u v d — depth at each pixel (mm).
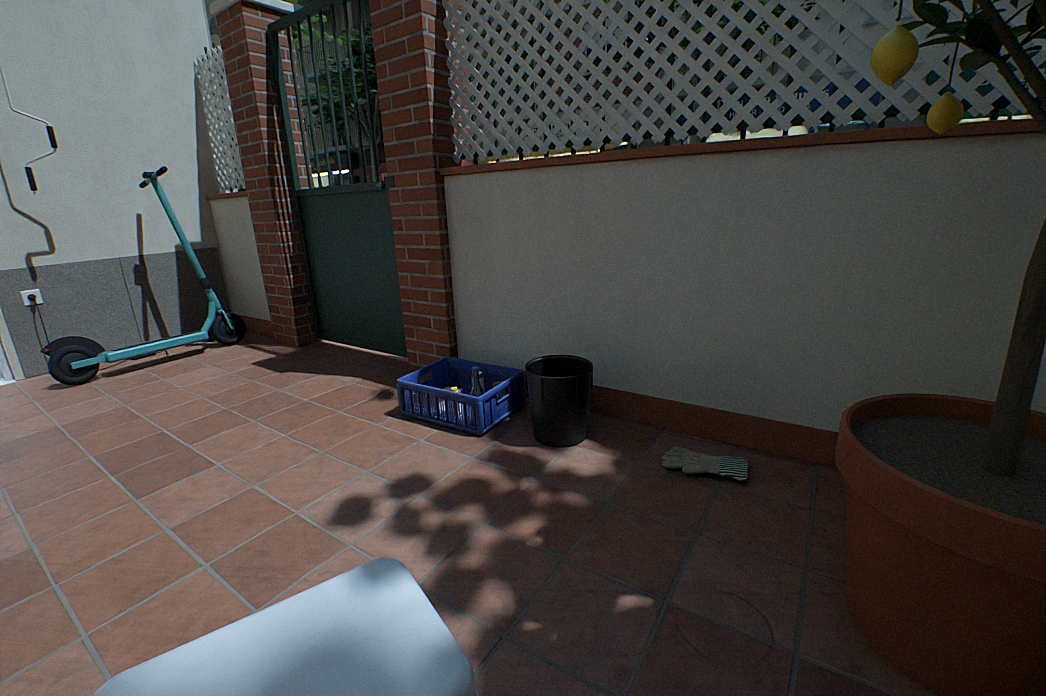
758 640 868
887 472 707
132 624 942
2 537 1211
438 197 1973
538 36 1657
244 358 2741
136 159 2827
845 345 1316
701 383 1586
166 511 1321
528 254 1841
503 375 1957
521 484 1402
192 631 926
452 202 1987
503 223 1869
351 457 1591
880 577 776
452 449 1621
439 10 1835
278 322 2992
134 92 2767
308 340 2971
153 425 1884
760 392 1484
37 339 2544
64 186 2559
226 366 2607
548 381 1521
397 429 1785
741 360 1491
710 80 1394
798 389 1417
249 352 2860
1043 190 1007
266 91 2544
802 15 1227
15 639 901
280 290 2874
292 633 538
